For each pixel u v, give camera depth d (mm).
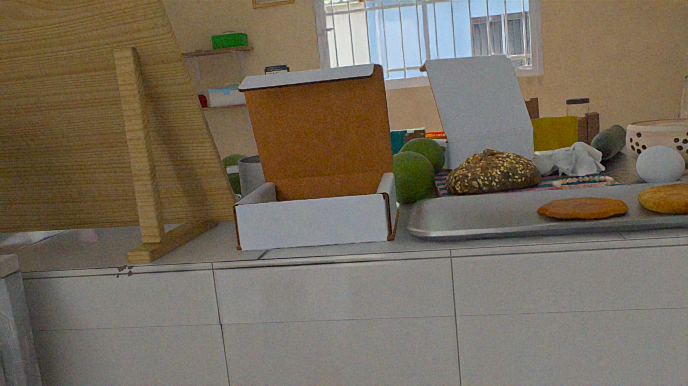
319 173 717
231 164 913
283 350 588
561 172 796
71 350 625
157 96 630
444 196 756
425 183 733
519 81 4007
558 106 3995
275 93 668
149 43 595
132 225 748
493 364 558
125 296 602
